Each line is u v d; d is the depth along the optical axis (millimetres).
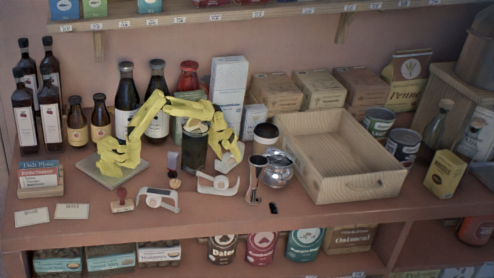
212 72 1340
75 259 1288
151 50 1543
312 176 1188
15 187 1314
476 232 1312
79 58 1547
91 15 1270
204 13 1254
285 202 1202
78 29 1262
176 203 1183
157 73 1591
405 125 1448
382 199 1191
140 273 1333
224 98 1350
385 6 1267
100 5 1256
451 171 1135
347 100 1465
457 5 1507
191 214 1187
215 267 1335
